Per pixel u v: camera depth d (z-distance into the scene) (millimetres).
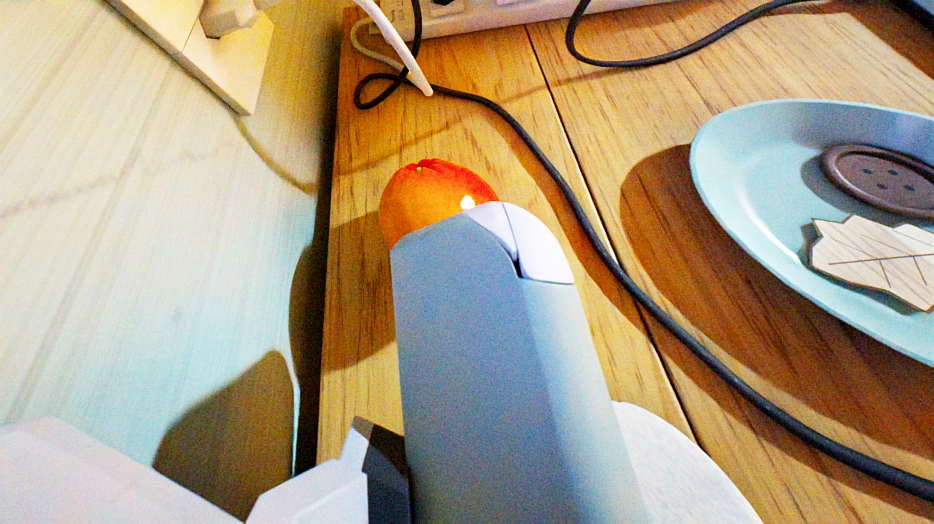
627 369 177
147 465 143
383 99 302
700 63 239
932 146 179
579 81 260
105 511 65
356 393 210
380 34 368
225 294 191
